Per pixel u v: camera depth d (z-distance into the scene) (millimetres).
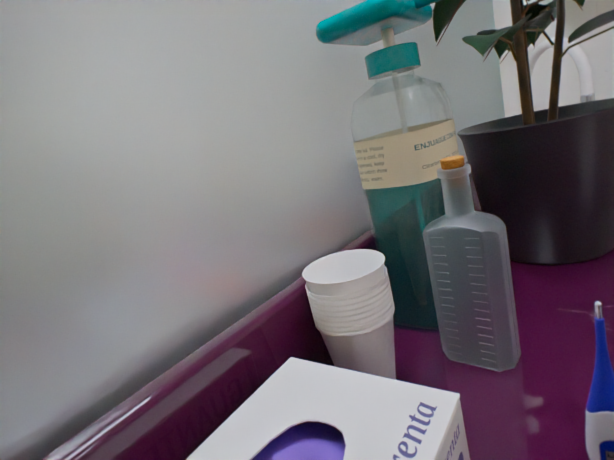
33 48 209
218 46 307
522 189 457
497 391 302
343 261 350
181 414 241
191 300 280
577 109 538
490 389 305
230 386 272
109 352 234
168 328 265
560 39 492
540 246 474
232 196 313
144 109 256
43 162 210
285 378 264
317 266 341
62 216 216
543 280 449
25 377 201
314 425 240
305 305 339
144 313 252
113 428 210
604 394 176
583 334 343
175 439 237
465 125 808
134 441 217
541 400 284
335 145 430
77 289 221
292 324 325
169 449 234
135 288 248
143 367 250
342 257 349
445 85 720
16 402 198
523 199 462
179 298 272
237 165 318
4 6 200
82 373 222
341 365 316
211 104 300
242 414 238
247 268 323
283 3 370
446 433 193
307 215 388
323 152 412
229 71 315
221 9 310
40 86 210
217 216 301
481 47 393
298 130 381
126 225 245
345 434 204
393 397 222
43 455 207
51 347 210
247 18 332
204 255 290
